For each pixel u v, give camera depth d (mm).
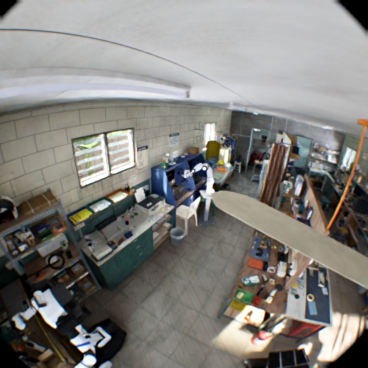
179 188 3877
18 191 1263
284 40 200
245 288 1540
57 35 177
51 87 364
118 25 198
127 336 1464
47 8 98
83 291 1914
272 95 919
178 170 3899
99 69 471
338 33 109
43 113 1323
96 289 2014
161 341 1448
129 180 2785
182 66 509
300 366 593
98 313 1706
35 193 1451
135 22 195
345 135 4481
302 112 1645
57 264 1500
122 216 2693
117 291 2113
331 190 4261
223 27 207
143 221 2649
